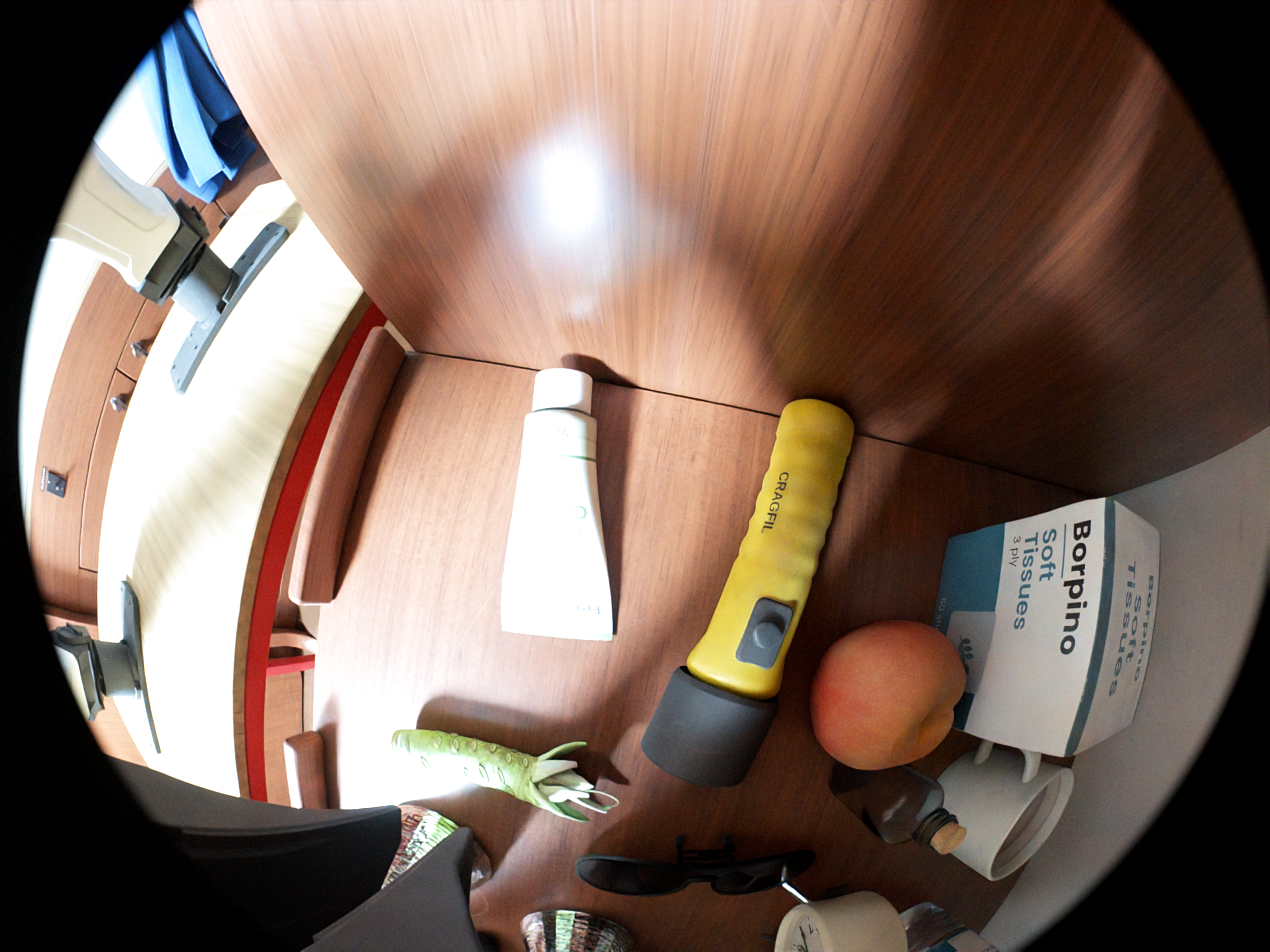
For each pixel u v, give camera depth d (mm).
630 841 144
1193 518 93
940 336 129
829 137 74
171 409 182
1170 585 105
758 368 189
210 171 288
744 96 69
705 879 117
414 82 66
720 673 143
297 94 56
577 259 140
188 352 191
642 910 121
